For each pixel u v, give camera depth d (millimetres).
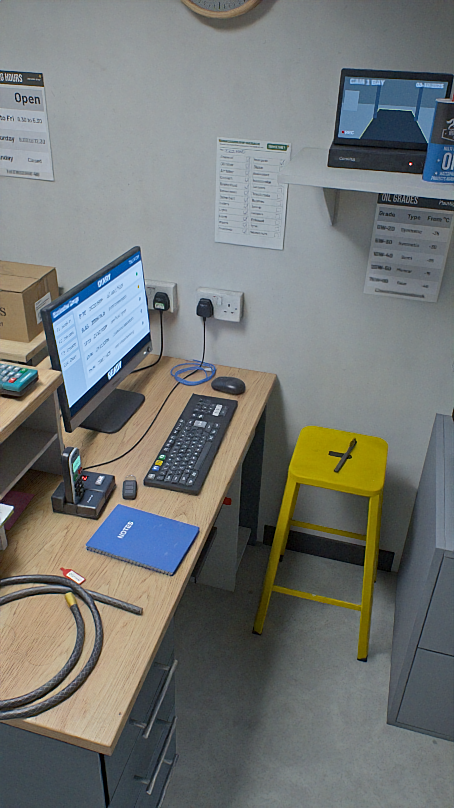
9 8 1765
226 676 2004
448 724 1814
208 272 1999
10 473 1411
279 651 2089
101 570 1352
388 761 1794
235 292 1996
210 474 1640
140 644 1199
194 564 1401
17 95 1877
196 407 1872
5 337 1977
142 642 1203
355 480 1816
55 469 1612
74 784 1132
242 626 2168
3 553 1384
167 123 1805
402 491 2214
